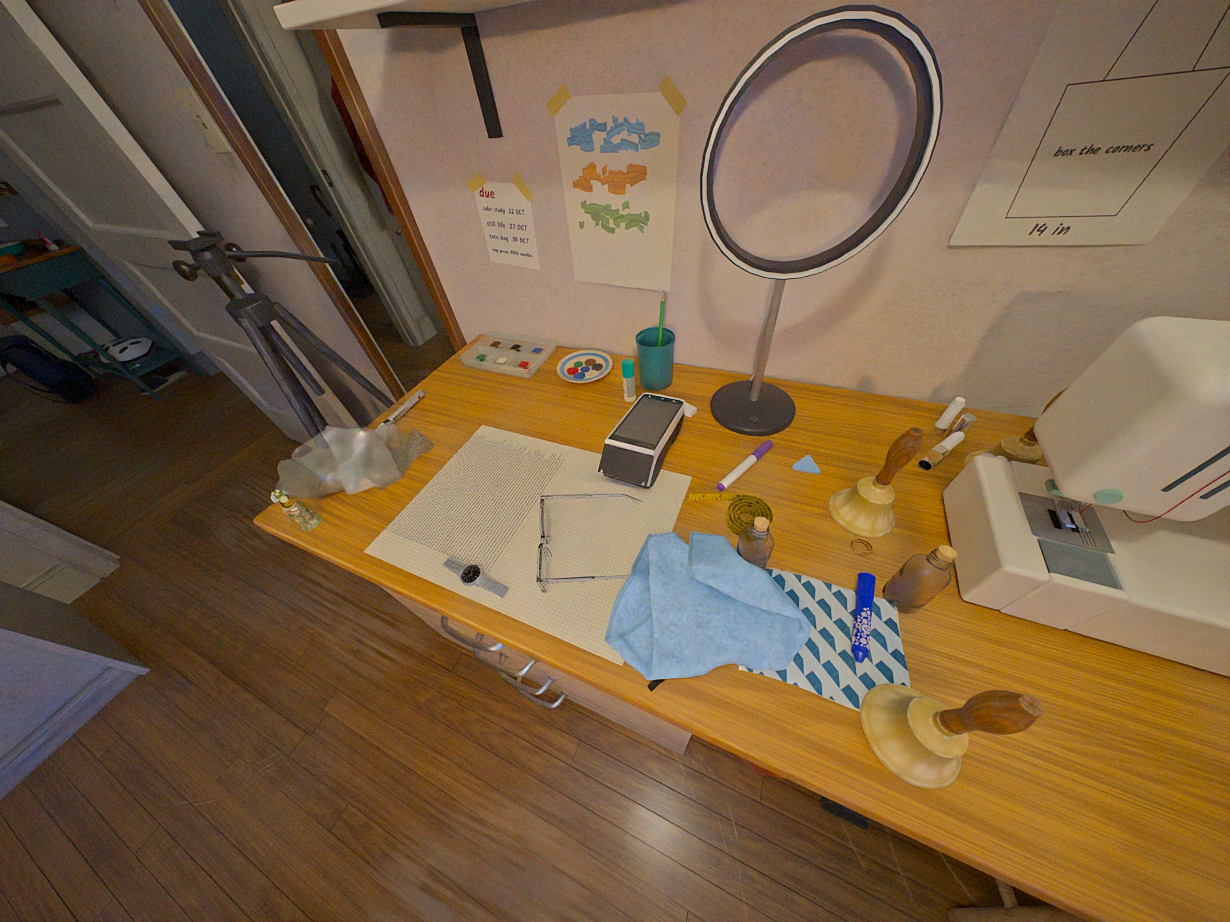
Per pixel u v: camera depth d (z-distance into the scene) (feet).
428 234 2.846
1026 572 1.231
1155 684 1.222
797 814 2.842
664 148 1.911
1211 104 1.252
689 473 2.001
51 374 7.620
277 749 3.431
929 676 1.292
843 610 1.460
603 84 1.830
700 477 1.976
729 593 1.432
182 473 6.175
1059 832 1.025
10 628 3.204
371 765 3.286
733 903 2.578
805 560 1.615
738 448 2.091
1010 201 1.572
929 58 1.145
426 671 3.768
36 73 2.593
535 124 2.062
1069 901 0.946
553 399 2.550
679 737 2.317
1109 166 1.416
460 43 1.938
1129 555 1.234
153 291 4.510
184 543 5.169
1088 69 1.295
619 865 2.747
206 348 5.103
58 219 6.213
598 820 2.919
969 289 1.833
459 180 2.454
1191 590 1.147
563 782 3.092
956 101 1.454
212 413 7.309
